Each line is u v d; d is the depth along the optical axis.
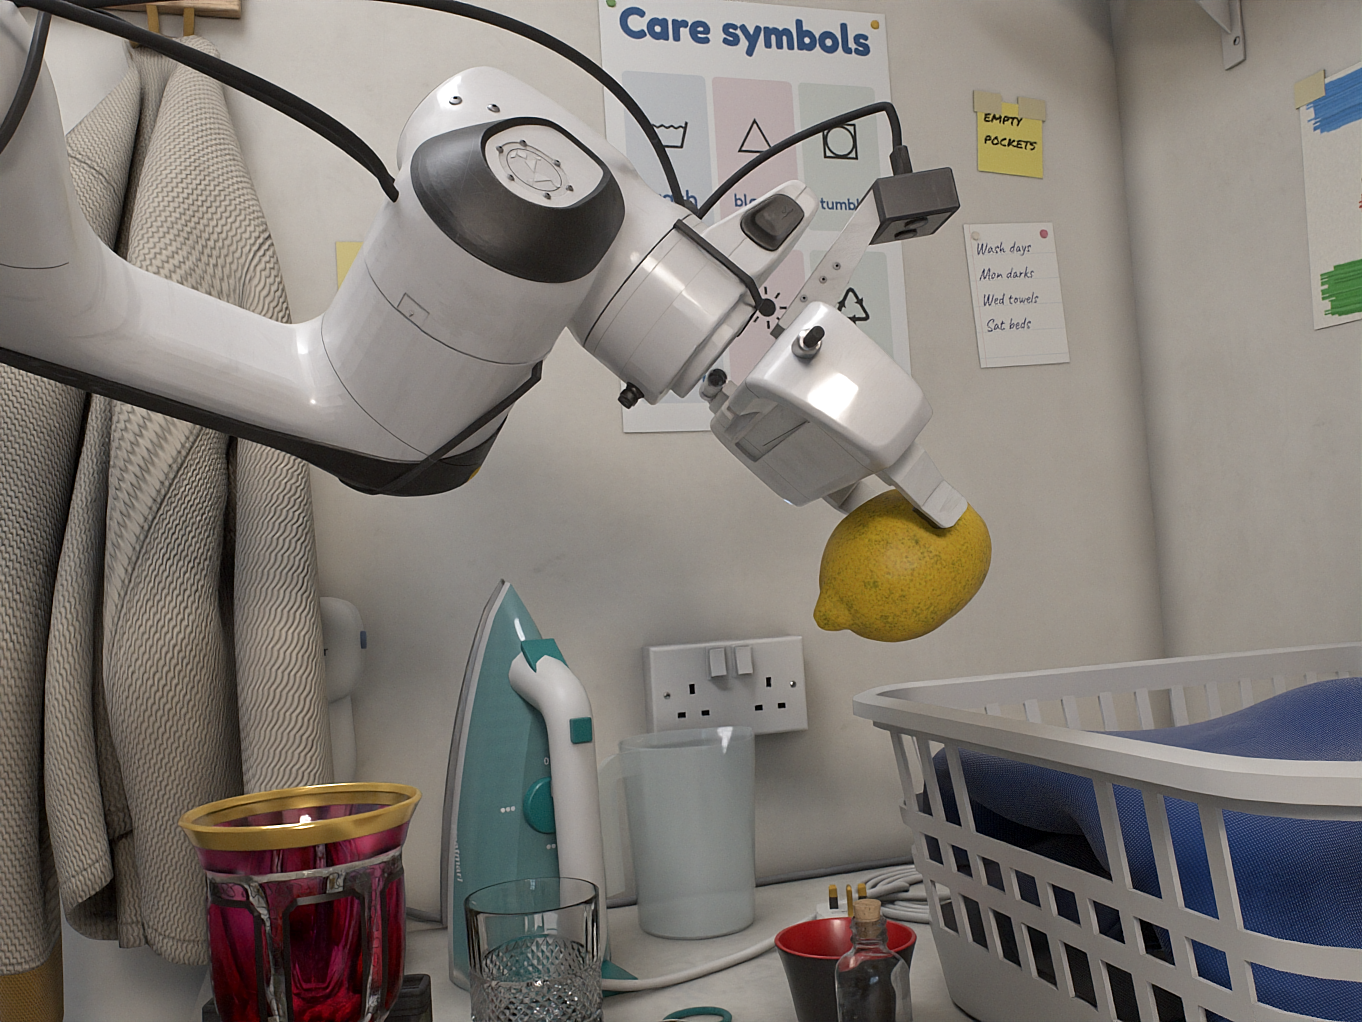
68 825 0.669
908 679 1.142
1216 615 1.153
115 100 0.895
